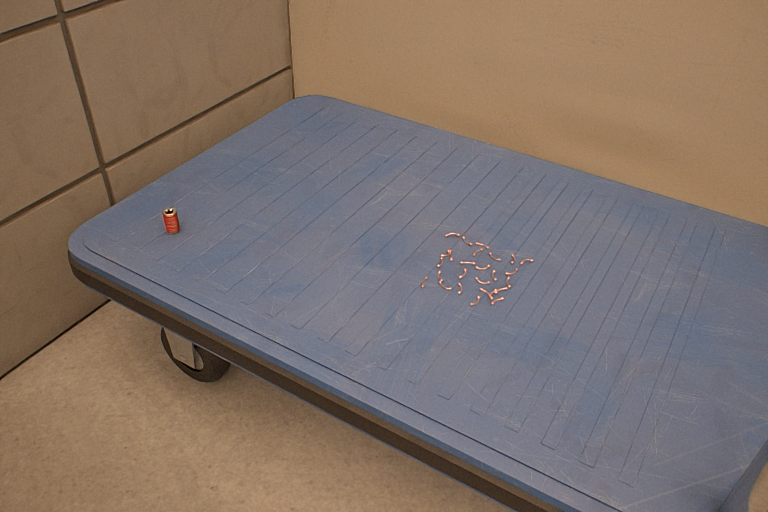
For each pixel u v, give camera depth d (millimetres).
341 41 1080
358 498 737
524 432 554
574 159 972
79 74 810
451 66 998
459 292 685
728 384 598
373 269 716
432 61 1011
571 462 532
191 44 943
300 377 612
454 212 802
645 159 915
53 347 905
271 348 626
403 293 686
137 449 781
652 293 693
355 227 775
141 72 885
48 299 881
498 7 912
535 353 624
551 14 878
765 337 646
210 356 805
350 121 979
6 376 863
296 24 1110
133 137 911
